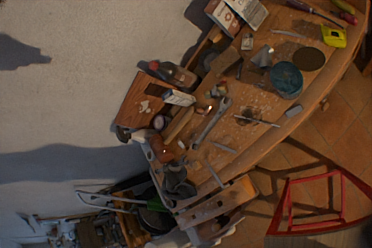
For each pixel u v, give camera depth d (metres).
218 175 0.473
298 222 0.693
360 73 0.339
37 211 1.291
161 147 0.624
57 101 0.528
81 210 1.758
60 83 0.479
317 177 0.583
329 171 0.577
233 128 0.441
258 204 0.991
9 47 0.293
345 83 0.468
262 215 0.944
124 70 0.560
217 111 0.483
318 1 0.161
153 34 0.483
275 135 0.335
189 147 0.620
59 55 0.406
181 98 0.514
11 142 0.552
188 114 0.560
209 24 0.513
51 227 2.072
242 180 0.416
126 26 0.425
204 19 0.490
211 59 0.553
